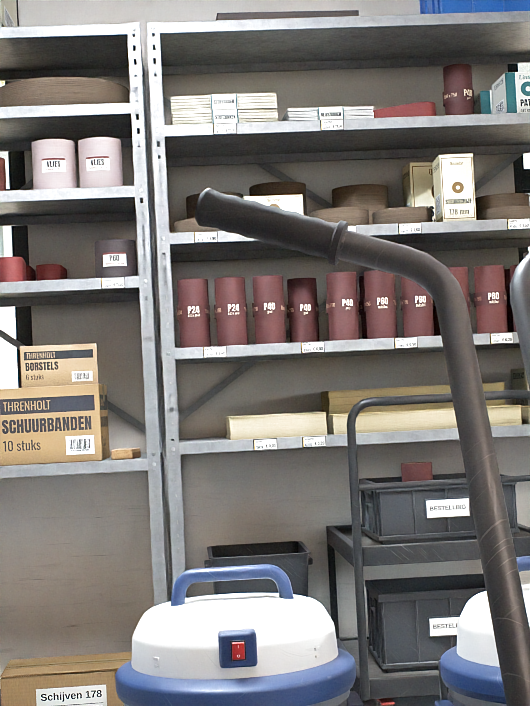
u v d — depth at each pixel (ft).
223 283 12.142
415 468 12.030
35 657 13.361
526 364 3.224
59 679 12.078
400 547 11.423
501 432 12.137
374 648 12.337
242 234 3.478
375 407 12.887
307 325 12.574
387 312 12.229
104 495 13.480
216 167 13.706
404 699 13.054
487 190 13.890
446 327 3.265
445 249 13.743
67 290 11.926
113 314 13.567
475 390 3.143
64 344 13.519
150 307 11.958
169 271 11.984
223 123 12.077
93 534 13.455
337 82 13.832
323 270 13.734
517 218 12.226
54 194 11.955
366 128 12.176
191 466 13.552
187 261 13.525
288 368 13.665
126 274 12.151
